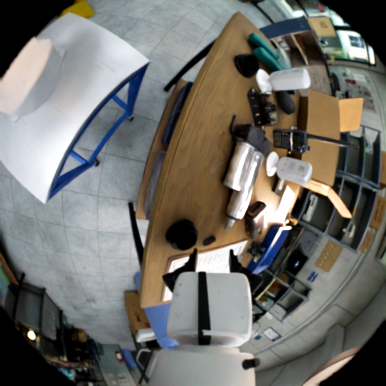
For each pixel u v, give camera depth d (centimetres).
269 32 49.3
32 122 7.6
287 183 47.4
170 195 21.0
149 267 23.6
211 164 23.2
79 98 12.9
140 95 65.1
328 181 29.1
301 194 166.6
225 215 30.3
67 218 62.0
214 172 24.2
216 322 8.0
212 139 21.5
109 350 111.8
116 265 95.3
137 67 16.1
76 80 10.5
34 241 42.2
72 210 63.5
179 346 5.6
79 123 15.0
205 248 30.8
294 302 139.9
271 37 50.1
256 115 24.4
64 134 13.9
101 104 16.8
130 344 184.5
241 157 22.0
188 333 6.5
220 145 22.8
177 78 54.7
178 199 22.0
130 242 97.1
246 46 16.4
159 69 62.2
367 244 53.5
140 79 23.1
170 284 15.3
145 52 50.2
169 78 68.9
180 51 60.9
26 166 9.4
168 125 60.0
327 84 62.9
